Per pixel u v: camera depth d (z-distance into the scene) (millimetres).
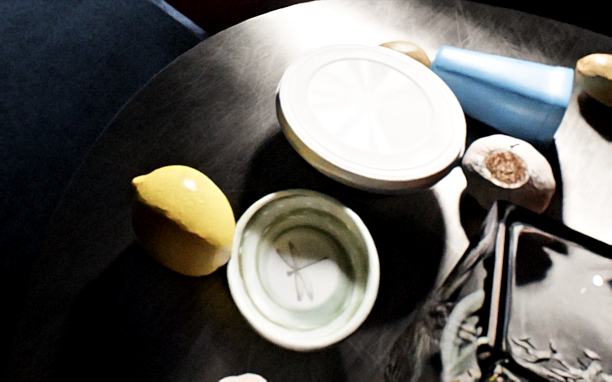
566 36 460
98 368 249
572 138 357
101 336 262
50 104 1727
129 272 292
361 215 316
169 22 2124
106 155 371
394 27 489
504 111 342
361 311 235
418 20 497
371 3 528
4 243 1279
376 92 345
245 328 262
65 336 263
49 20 2188
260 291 272
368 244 260
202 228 263
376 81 354
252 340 257
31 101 1745
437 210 315
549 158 343
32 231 1307
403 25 491
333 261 272
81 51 1982
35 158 1522
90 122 1643
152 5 2249
